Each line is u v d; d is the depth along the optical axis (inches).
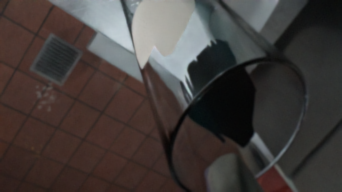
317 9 15.82
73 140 66.69
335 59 14.48
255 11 13.80
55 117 63.15
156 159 75.01
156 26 9.09
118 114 66.61
